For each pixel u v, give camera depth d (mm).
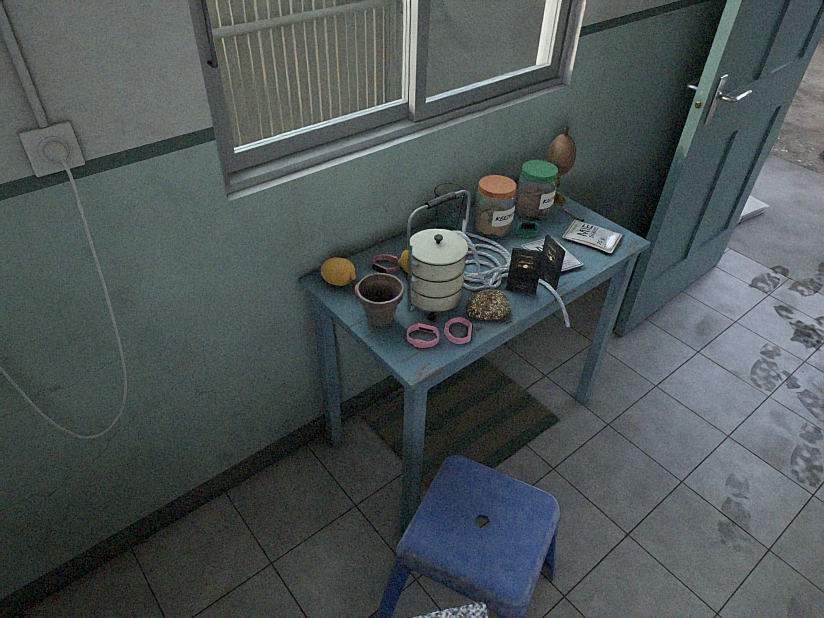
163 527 1830
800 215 3297
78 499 1555
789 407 2262
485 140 1837
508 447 2083
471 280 1614
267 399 1824
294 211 1509
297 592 1698
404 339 1449
